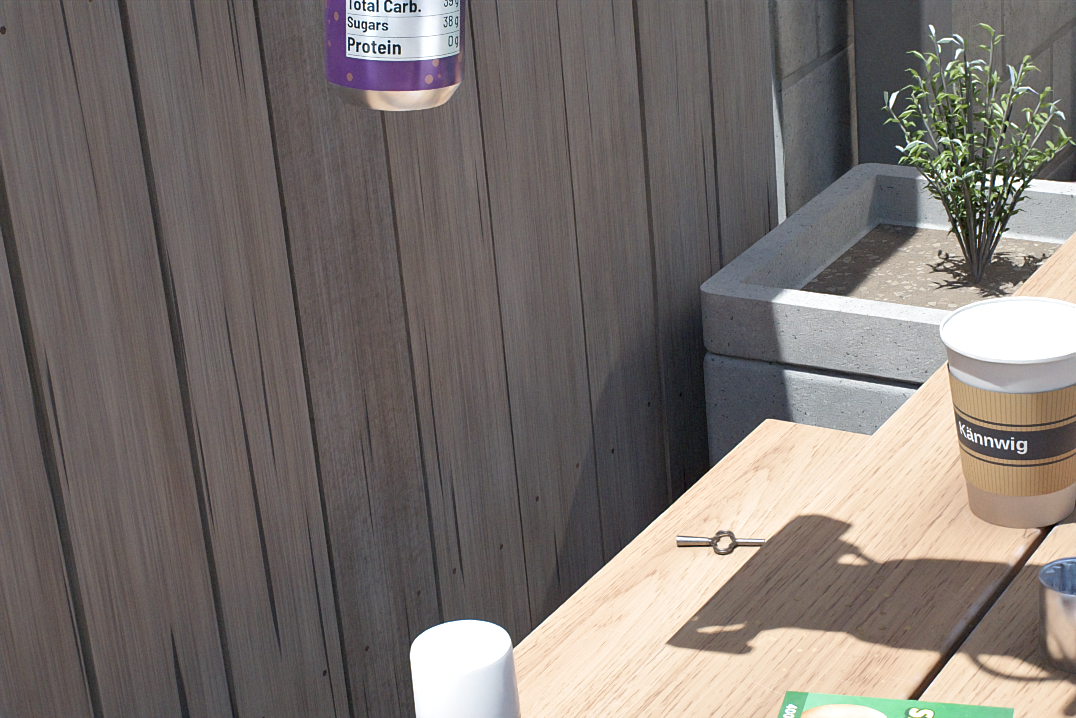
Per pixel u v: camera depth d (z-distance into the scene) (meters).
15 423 1.649
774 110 2.671
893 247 2.592
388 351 2.039
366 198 1.979
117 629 1.775
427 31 1.071
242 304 1.853
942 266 2.527
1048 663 1.187
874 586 1.277
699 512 2.070
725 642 1.236
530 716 1.782
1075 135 3.573
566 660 1.855
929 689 1.176
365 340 2.006
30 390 1.657
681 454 2.561
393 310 2.037
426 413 2.103
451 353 2.125
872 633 1.231
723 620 1.257
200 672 1.871
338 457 1.995
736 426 2.408
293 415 1.932
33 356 1.660
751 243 2.638
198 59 1.766
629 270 2.402
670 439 2.533
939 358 2.251
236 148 1.820
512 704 1.427
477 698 1.406
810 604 1.265
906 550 1.311
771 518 2.048
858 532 1.336
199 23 1.761
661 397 2.512
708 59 2.492
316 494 1.976
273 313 1.890
